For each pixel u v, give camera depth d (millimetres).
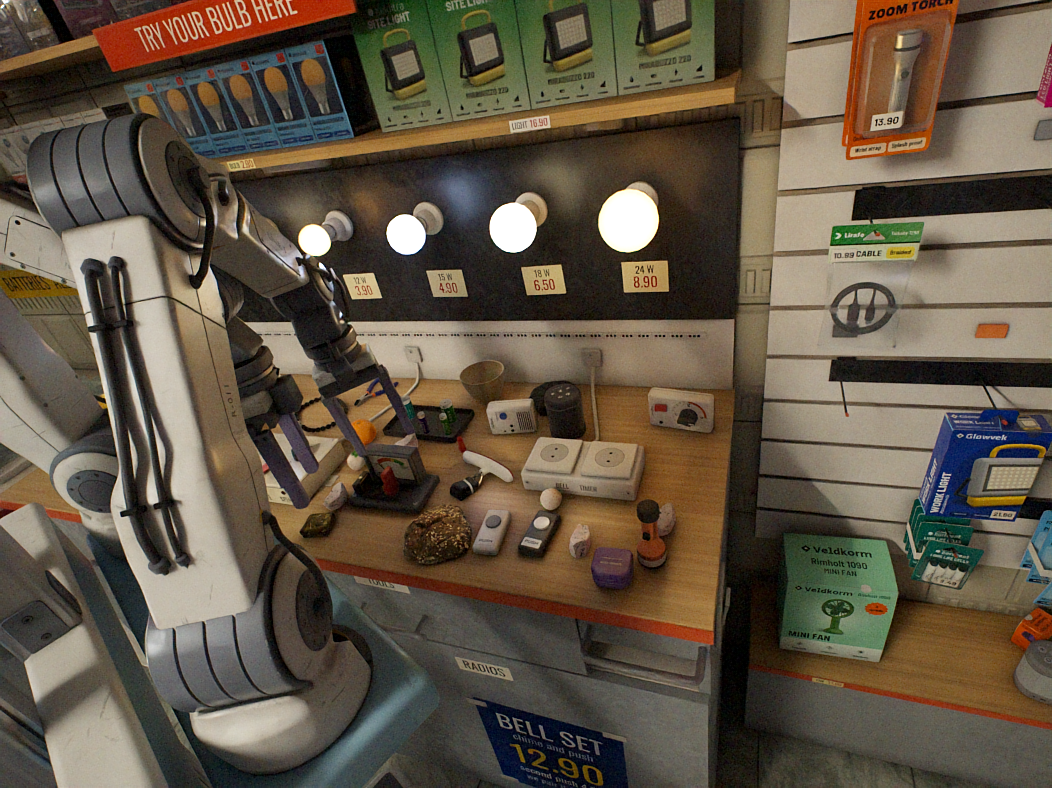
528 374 1283
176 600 385
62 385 615
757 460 1233
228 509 380
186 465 375
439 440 1164
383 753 469
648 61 756
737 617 1561
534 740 1135
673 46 738
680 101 708
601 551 822
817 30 766
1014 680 1137
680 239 991
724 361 1106
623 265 1053
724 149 888
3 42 1024
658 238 1003
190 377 383
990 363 940
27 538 613
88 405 644
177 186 387
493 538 896
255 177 1227
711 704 901
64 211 368
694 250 995
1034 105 740
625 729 984
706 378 1141
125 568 666
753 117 864
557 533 906
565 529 910
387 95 882
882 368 1004
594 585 813
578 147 957
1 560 445
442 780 1479
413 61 841
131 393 379
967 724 1174
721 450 998
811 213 899
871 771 1330
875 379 1020
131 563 377
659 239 1003
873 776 1322
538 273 1120
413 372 1396
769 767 1373
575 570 840
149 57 904
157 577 380
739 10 798
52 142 367
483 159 1022
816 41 783
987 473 905
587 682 931
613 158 949
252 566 396
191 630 387
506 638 933
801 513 1259
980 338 926
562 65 788
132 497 365
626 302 1095
